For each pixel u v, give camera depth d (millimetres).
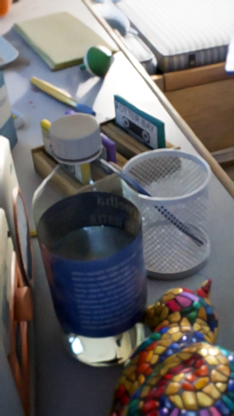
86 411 458
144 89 884
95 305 435
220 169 701
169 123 797
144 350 430
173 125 792
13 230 473
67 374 487
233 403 360
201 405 353
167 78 1812
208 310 462
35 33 1077
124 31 1852
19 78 955
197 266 564
